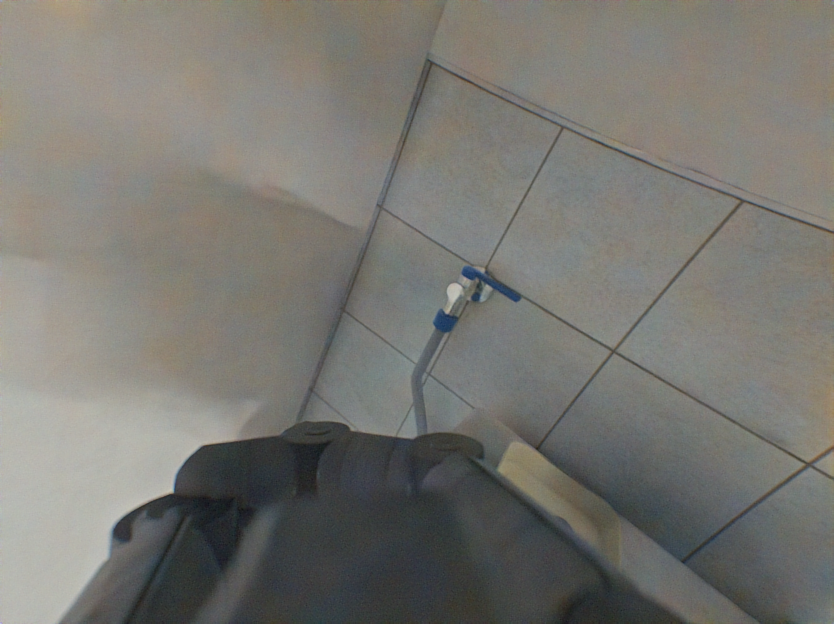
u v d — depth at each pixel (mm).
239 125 417
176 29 343
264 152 453
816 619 519
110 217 377
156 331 478
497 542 64
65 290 385
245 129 424
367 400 776
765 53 432
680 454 538
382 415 766
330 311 742
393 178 642
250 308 572
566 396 588
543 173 536
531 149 537
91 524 591
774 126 438
